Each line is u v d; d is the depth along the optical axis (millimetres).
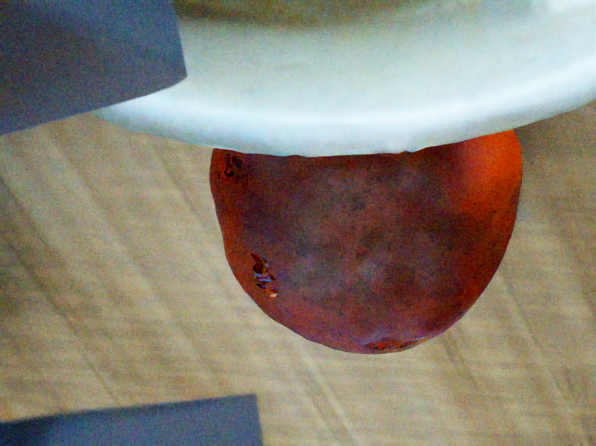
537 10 90
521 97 82
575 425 199
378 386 199
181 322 197
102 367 203
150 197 186
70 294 197
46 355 204
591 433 199
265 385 201
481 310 190
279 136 86
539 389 196
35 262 194
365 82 89
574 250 182
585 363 192
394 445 205
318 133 85
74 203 188
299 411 203
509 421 200
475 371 195
